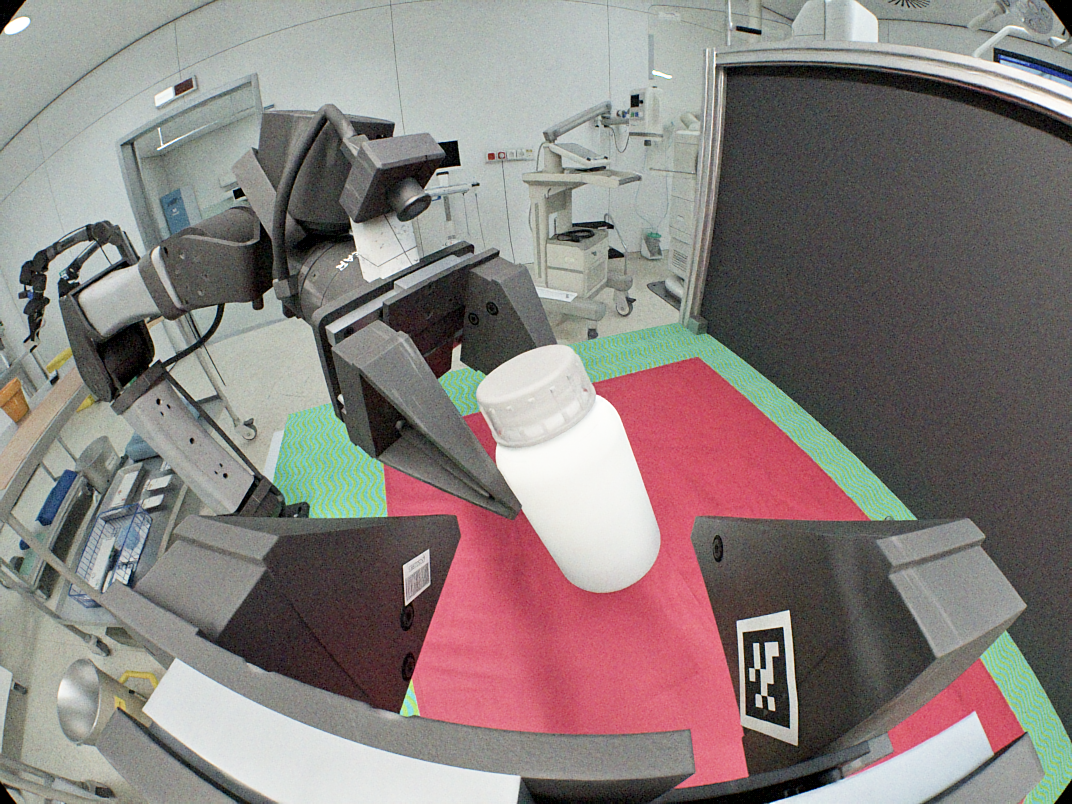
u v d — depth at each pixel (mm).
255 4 1279
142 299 181
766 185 599
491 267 190
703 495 544
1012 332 241
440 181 2543
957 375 344
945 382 367
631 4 2037
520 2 1909
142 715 521
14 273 1284
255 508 382
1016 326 233
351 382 138
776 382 741
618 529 164
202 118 3189
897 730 216
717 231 780
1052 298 167
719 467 584
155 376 277
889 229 394
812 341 620
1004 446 274
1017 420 250
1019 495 247
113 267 205
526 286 192
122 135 1386
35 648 538
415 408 140
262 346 2644
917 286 379
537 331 192
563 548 171
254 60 1590
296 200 153
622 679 352
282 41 1584
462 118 2454
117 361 235
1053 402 189
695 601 416
